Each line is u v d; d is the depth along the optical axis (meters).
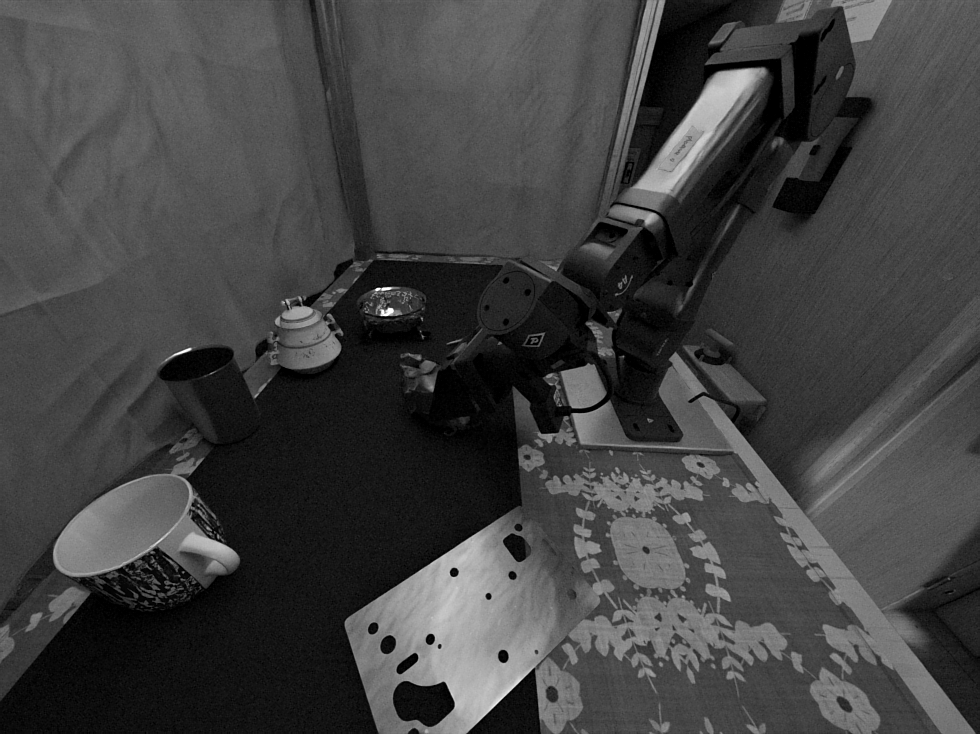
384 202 1.002
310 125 0.784
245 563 0.319
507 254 1.065
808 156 0.717
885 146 0.577
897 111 0.560
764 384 0.813
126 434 0.388
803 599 0.311
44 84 0.301
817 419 0.683
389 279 0.899
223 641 0.271
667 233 0.294
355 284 0.865
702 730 0.240
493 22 0.767
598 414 0.488
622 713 0.246
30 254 0.291
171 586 0.263
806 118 0.298
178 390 0.369
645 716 0.245
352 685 0.253
